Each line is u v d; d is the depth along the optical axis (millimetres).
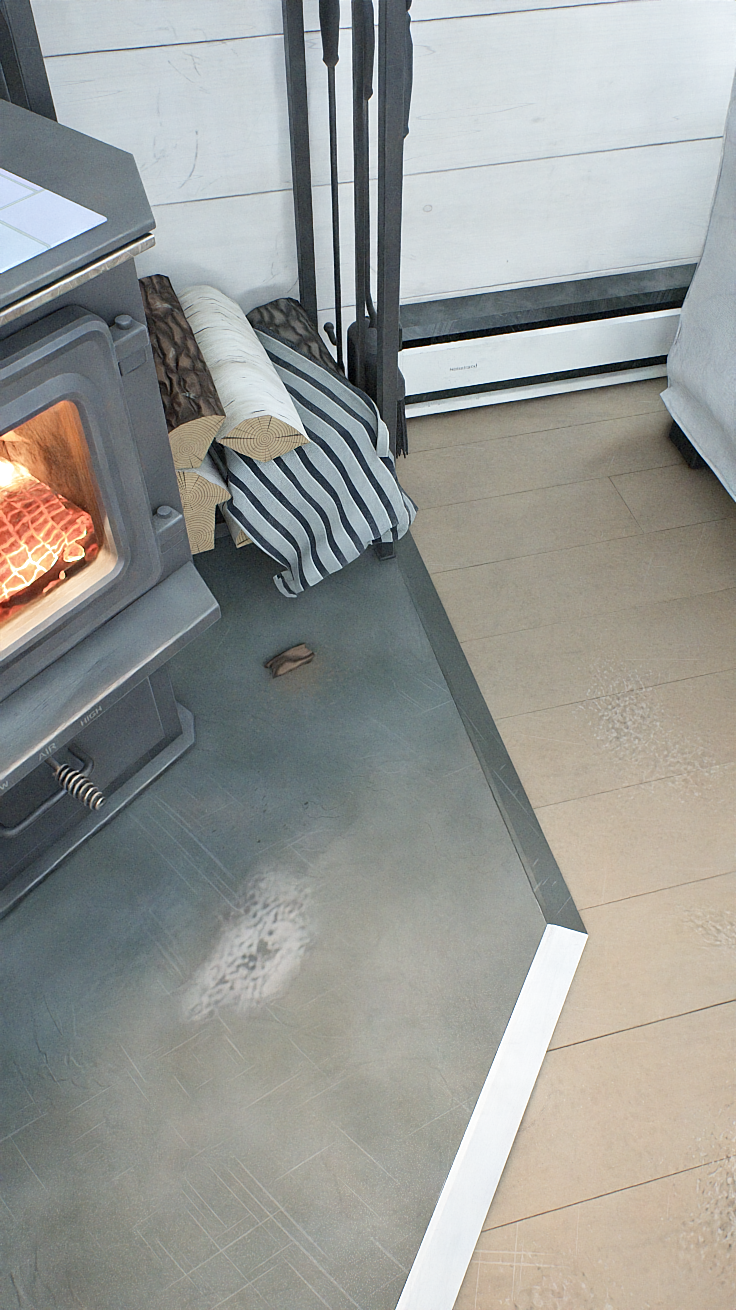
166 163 1354
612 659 1378
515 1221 939
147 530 926
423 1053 1016
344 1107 983
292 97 1248
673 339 1719
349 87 1340
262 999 1052
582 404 1750
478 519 1561
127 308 817
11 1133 968
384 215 1070
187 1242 909
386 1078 1000
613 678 1357
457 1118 976
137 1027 1033
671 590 1462
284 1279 890
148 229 704
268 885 1136
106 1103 986
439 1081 999
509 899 1125
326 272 1536
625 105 1455
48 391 752
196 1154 956
